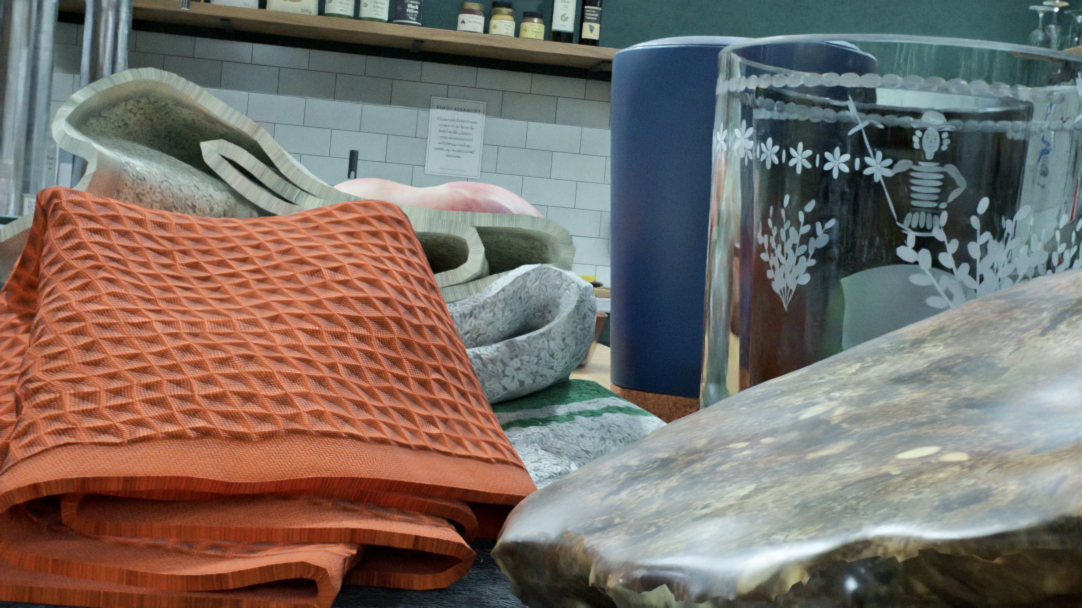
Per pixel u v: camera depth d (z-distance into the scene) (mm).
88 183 344
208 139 423
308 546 232
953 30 4476
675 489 191
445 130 4263
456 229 392
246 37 4189
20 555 221
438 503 259
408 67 4244
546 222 405
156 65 4147
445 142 4265
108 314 269
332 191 396
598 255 4342
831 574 151
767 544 159
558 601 196
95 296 274
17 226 345
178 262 297
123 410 244
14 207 1623
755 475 185
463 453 278
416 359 293
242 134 397
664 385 509
